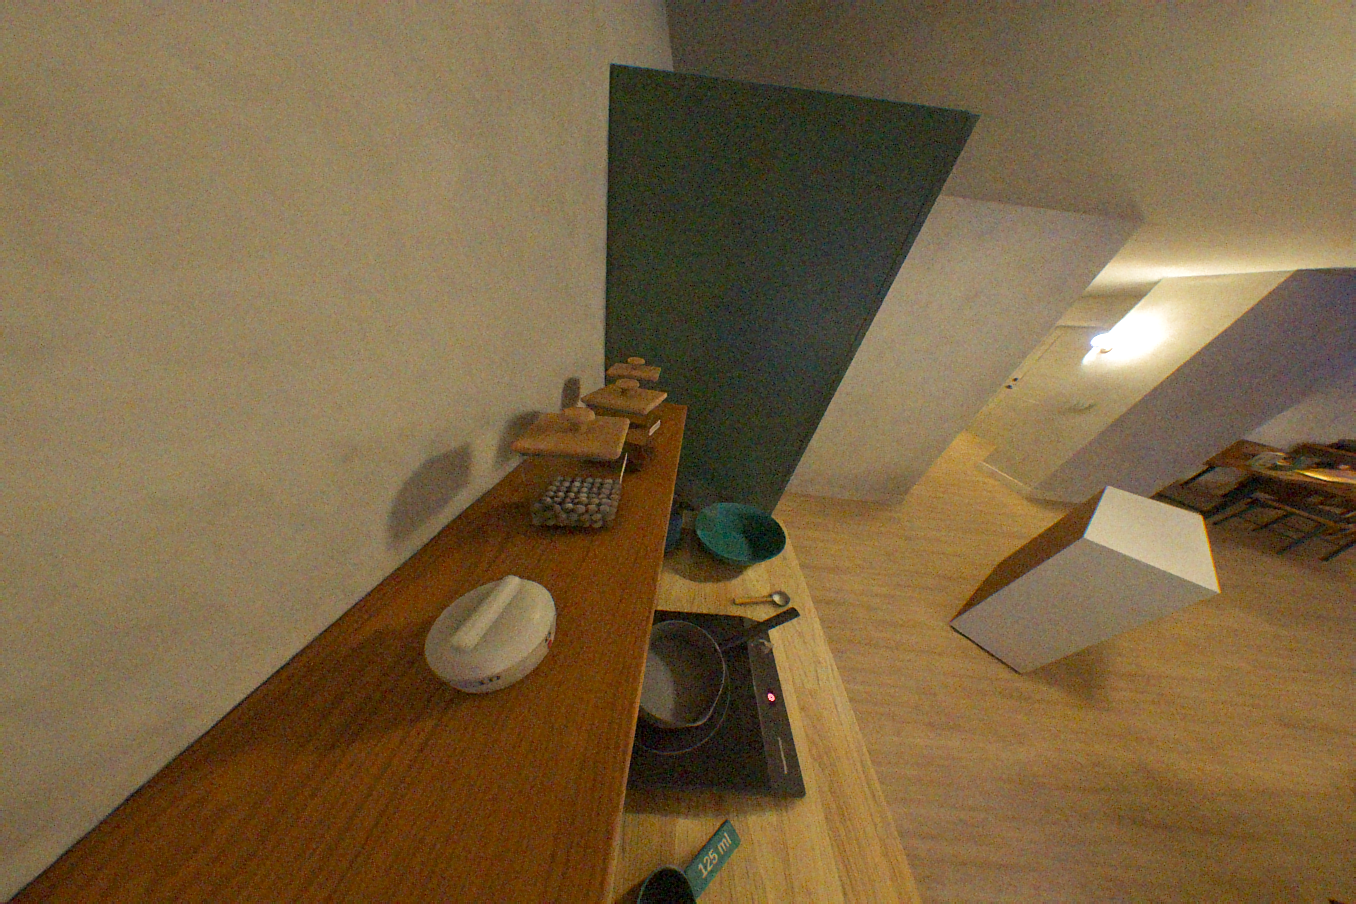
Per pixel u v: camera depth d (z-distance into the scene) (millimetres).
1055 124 903
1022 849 925
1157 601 1053
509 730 174
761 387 777
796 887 382
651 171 542
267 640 180
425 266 233
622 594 261
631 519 350
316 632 207
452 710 179
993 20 631
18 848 116
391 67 186
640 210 576
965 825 957
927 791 1019
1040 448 3001
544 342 439
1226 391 2336
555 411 524
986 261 1598
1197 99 760
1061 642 1270
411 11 191
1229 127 835
